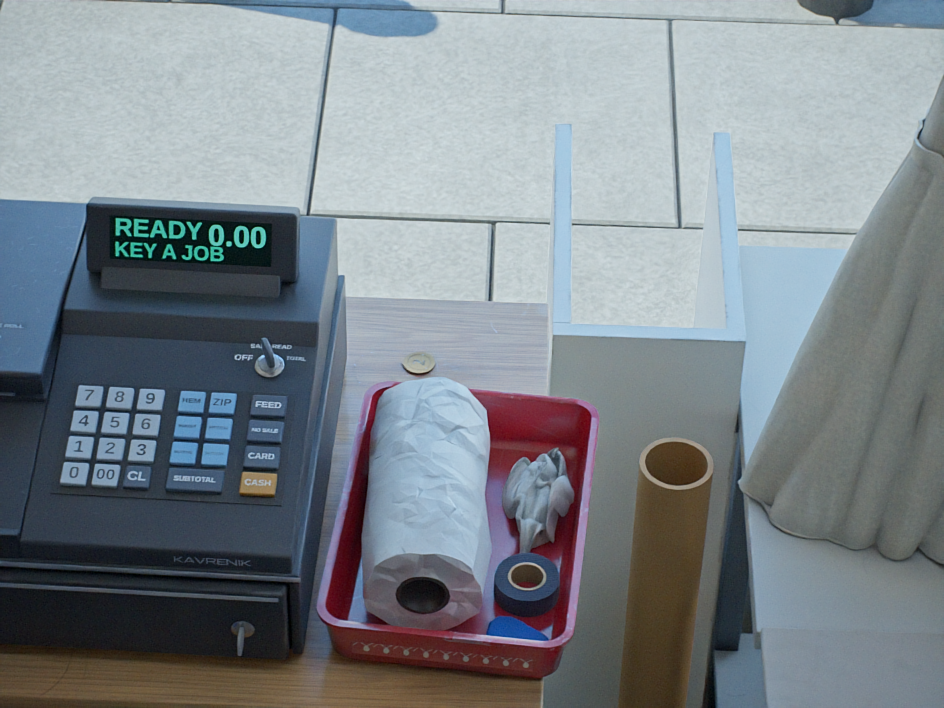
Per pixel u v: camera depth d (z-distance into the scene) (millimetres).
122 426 1874
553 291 2382
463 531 1873
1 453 1864
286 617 1843
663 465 2260
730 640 2928
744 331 2343
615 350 2345
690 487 2197
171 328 1930
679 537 2236
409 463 1915
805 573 2243
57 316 1925
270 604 1829
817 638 2144
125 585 1826
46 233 2000
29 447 1868
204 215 1940
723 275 2411
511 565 1938
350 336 2175
